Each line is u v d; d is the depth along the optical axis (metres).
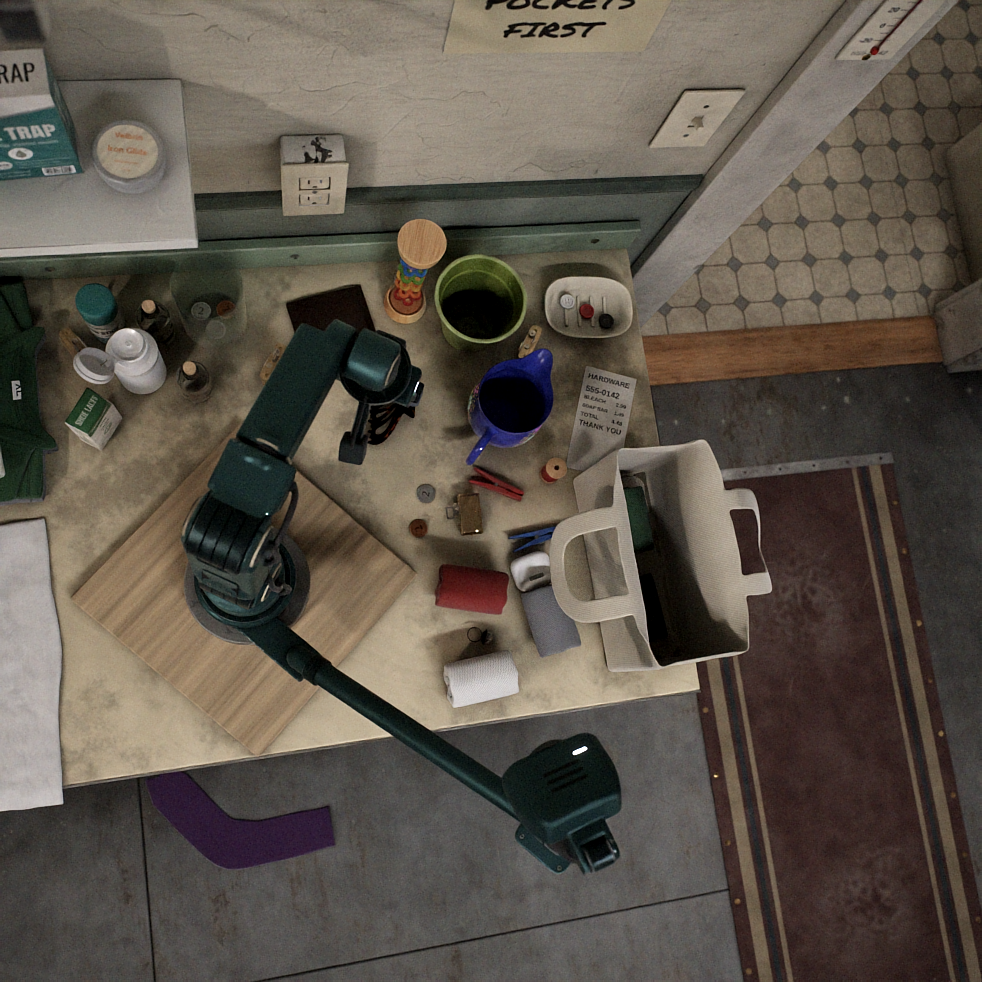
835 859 2.268
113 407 1.207
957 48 2.726
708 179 1.265
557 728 2.206
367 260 1.354
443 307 1.327
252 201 1.168
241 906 2.025
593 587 1.336
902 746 2.344
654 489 1.368
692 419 2.393
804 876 2.247
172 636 1.219
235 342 1.309
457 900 2.105
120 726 1.203
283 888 2.046
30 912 1.953
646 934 2.165
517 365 1.259
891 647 2.382
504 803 0.967
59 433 1.248
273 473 0.816
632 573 1.167
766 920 2.214
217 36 0.875
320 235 1.299
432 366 1.353
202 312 1.298
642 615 1.162
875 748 2.331
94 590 1.211
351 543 1.278
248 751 1.225
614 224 1.373
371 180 1.171
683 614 1.331
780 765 2.281
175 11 0.836
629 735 2.233
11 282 1.269
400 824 2.110
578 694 1.313
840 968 2.227
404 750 2.137
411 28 0.901
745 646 1.164
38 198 0.883
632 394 1.399
